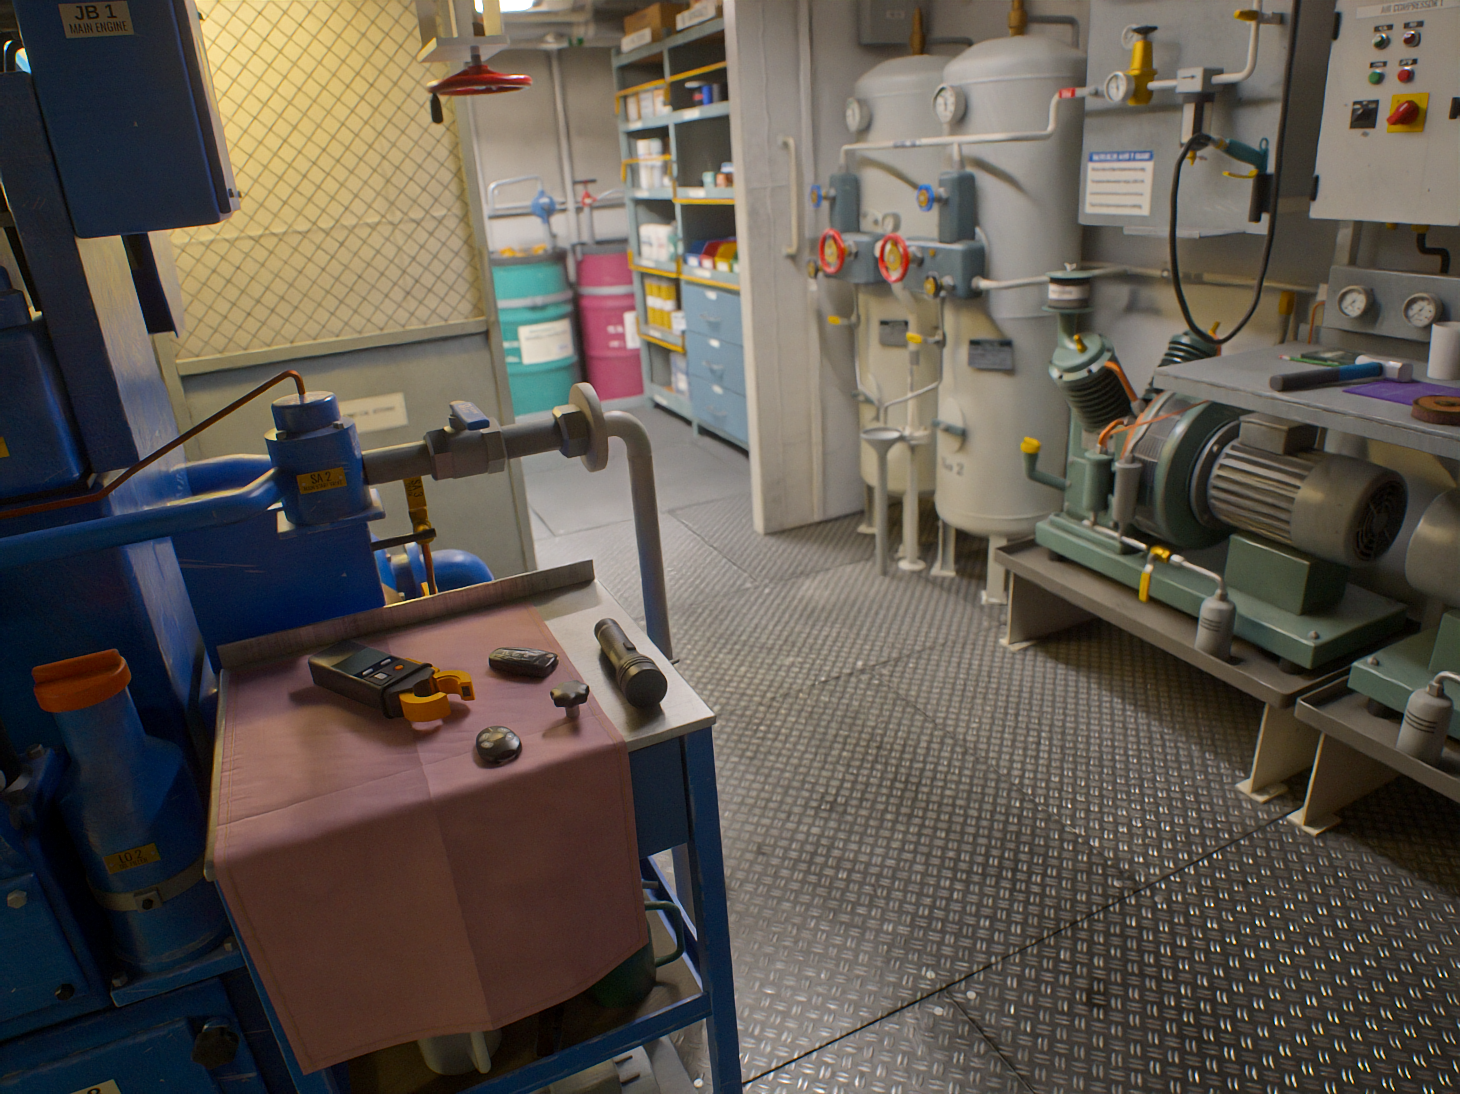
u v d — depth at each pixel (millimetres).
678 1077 1442
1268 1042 1447
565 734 886
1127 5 2131
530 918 847
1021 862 1875
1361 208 1751
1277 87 1855
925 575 3166
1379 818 1901
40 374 890
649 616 1320
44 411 898
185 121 905
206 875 736
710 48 4294
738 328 4124
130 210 910
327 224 2606
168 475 1374
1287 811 1948
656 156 4713
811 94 3089
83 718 895
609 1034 996
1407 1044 1415
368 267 2690
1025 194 2460
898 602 2994
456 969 836
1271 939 1638
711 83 4142
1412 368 1683
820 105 3115
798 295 3317
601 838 878
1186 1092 1382
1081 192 2394
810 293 3279
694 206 4516
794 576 3229
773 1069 1481
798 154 3141
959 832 1972
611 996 1049
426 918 812
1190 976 1581
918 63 2752
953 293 2542
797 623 2907
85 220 896
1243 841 1876
